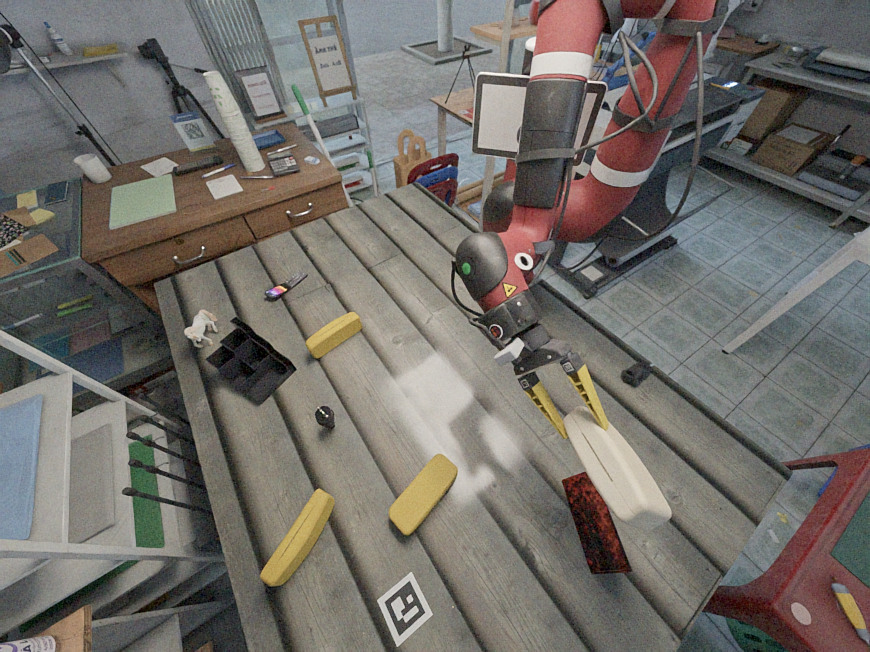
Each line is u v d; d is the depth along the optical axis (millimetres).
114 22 1755
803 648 792
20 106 1764
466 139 3498
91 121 1943
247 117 2227
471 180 2994
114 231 1133
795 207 2689
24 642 573
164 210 1192
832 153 2547
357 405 828
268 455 756
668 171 2067
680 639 563
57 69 1752
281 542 603
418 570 624
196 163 1386
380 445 767
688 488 705
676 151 1565
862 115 2532
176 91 1934
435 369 889
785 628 811
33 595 663
